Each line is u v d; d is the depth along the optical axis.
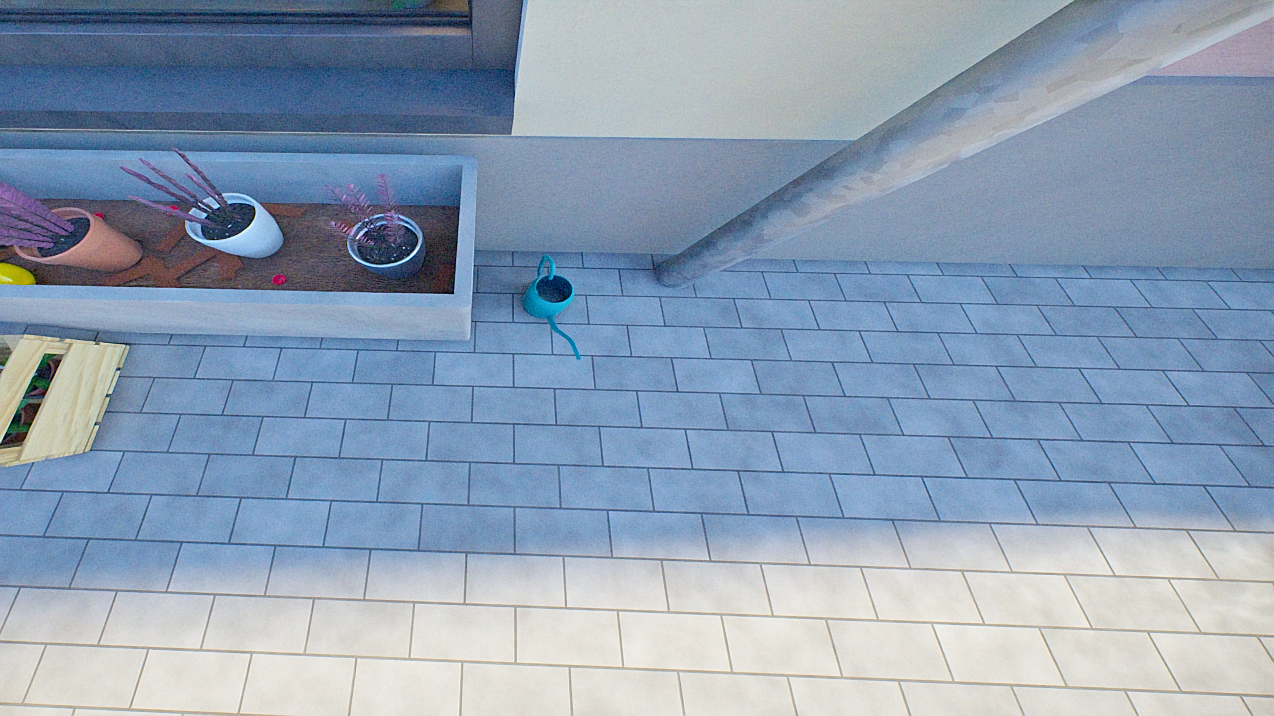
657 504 0.675
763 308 0.838
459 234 0.428
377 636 0.600
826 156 0.511
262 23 0.413
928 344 0.799
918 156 0.369
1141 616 0.601
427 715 0.560
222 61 0.441
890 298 0.846
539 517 0.668
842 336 0.808
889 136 0.378
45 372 0.716
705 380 0.770
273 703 0.567
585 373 0.779
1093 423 0.728
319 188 0.541
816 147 0.493
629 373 0.778
